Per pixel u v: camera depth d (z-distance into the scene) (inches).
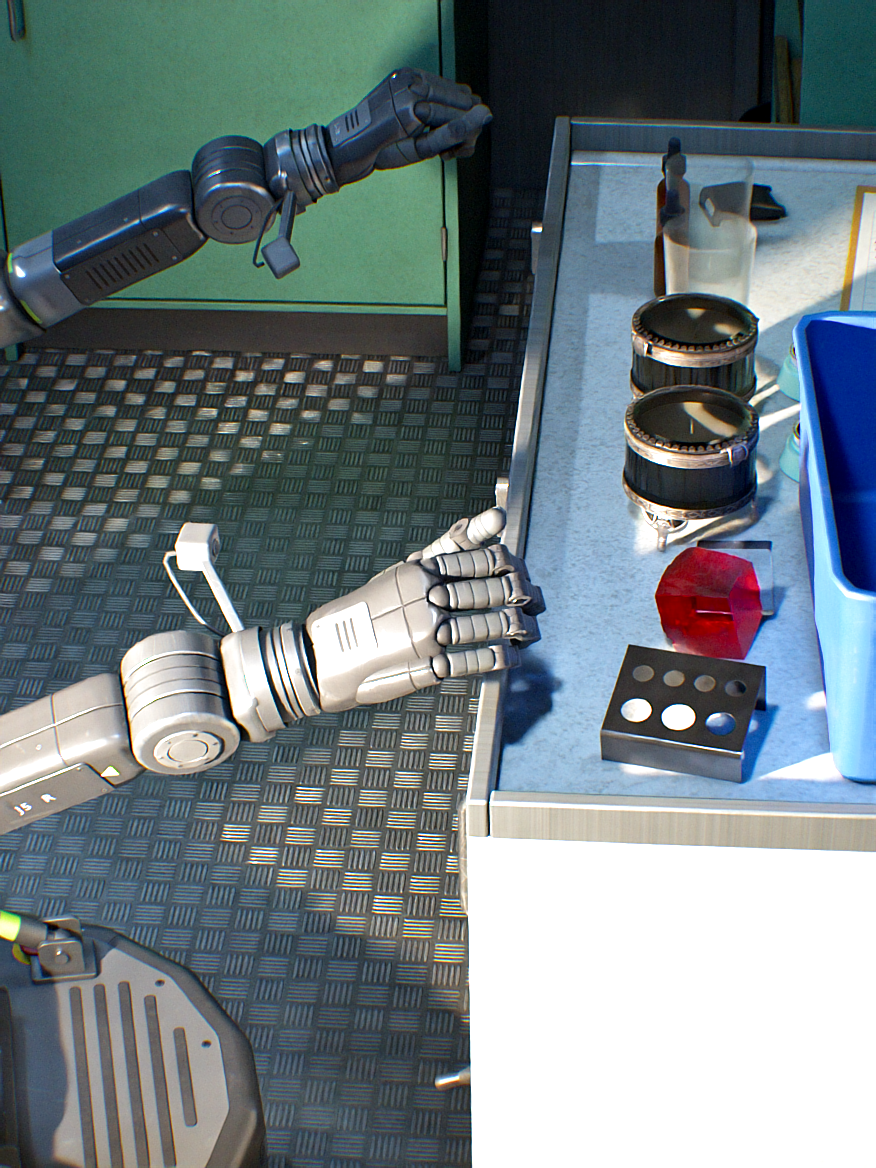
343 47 139.04
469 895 65.73
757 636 70.82
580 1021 67.21
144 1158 86.83
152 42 139.87
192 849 115.67
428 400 146.94
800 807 62.97
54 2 139.03
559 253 89.33
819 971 65.52
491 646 64.63
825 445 75.38
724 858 63.84
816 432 68.03
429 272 146.13
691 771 65.89
